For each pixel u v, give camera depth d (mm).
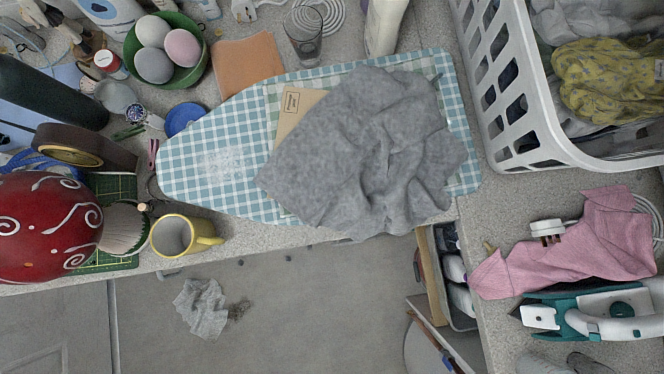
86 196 422
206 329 1425
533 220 598
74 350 1234
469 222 598
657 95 406
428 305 1239
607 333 438
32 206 365
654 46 413
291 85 543
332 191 512
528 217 598
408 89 535
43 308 1143
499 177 610
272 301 1445
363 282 1455
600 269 547
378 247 1477
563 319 511
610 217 580
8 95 458
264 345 1418
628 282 532
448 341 861
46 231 370
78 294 1294
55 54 652
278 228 598
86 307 1322
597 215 582
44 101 500
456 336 886
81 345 1268
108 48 653
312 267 1466
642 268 526
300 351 1414
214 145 530
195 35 626
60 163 606
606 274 541
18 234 352
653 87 402
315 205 507
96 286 1392
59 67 646
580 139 531
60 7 627
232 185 520
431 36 653
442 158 510
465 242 596
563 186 607
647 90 410
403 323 1428
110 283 1458
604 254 554
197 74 593
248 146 529
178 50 559
